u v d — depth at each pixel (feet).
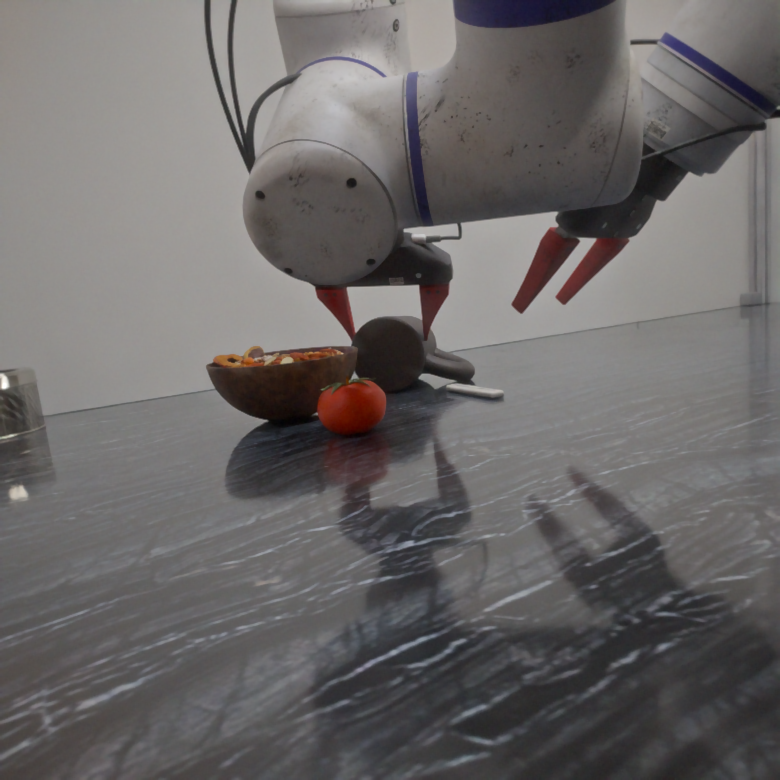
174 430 2.111
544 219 3.739
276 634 0.768
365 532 1.059
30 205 2.609
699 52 1.457
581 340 3.469
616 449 1.382
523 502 1.122
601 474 1.229
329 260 1.379
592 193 1.345
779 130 4.314
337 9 1.470
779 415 1.522
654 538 0.924
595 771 0.510
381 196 1.271
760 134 4.334
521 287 1.827
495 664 0.664
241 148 1.456
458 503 1.151
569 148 1.269
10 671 0.747
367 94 1.340
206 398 2.756
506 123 1.260
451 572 0.883
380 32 1.529
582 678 0.627
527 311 3.761
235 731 0.602
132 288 2.812
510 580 0.842
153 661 0.736
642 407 1.750
